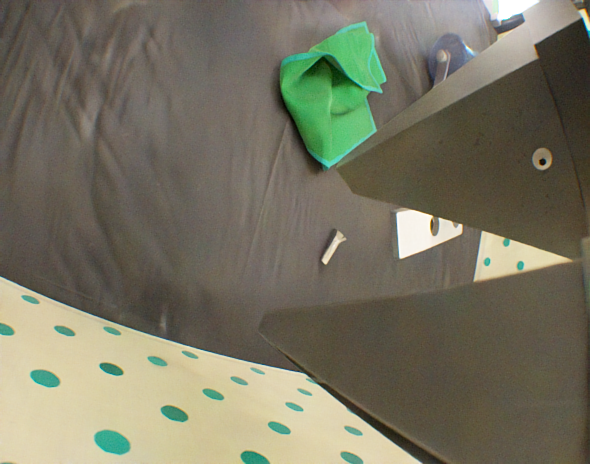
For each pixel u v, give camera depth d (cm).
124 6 21.3
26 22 17.0
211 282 26.6
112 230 22.1
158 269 24.1
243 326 28.4
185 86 24.7
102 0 20.2
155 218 23.9
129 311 22.9
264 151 29.0
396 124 9.9
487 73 7.4
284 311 7.9
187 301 25.5
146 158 23.3
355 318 5.7
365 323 5.5
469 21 50.8
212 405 16.8
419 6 41.8
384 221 37.9
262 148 28.8
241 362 27.7
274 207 29.7
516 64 6.5
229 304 27.6
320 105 28.8
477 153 8.4
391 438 6.7
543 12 6.2
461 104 7.8
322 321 6.4
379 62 36.5
